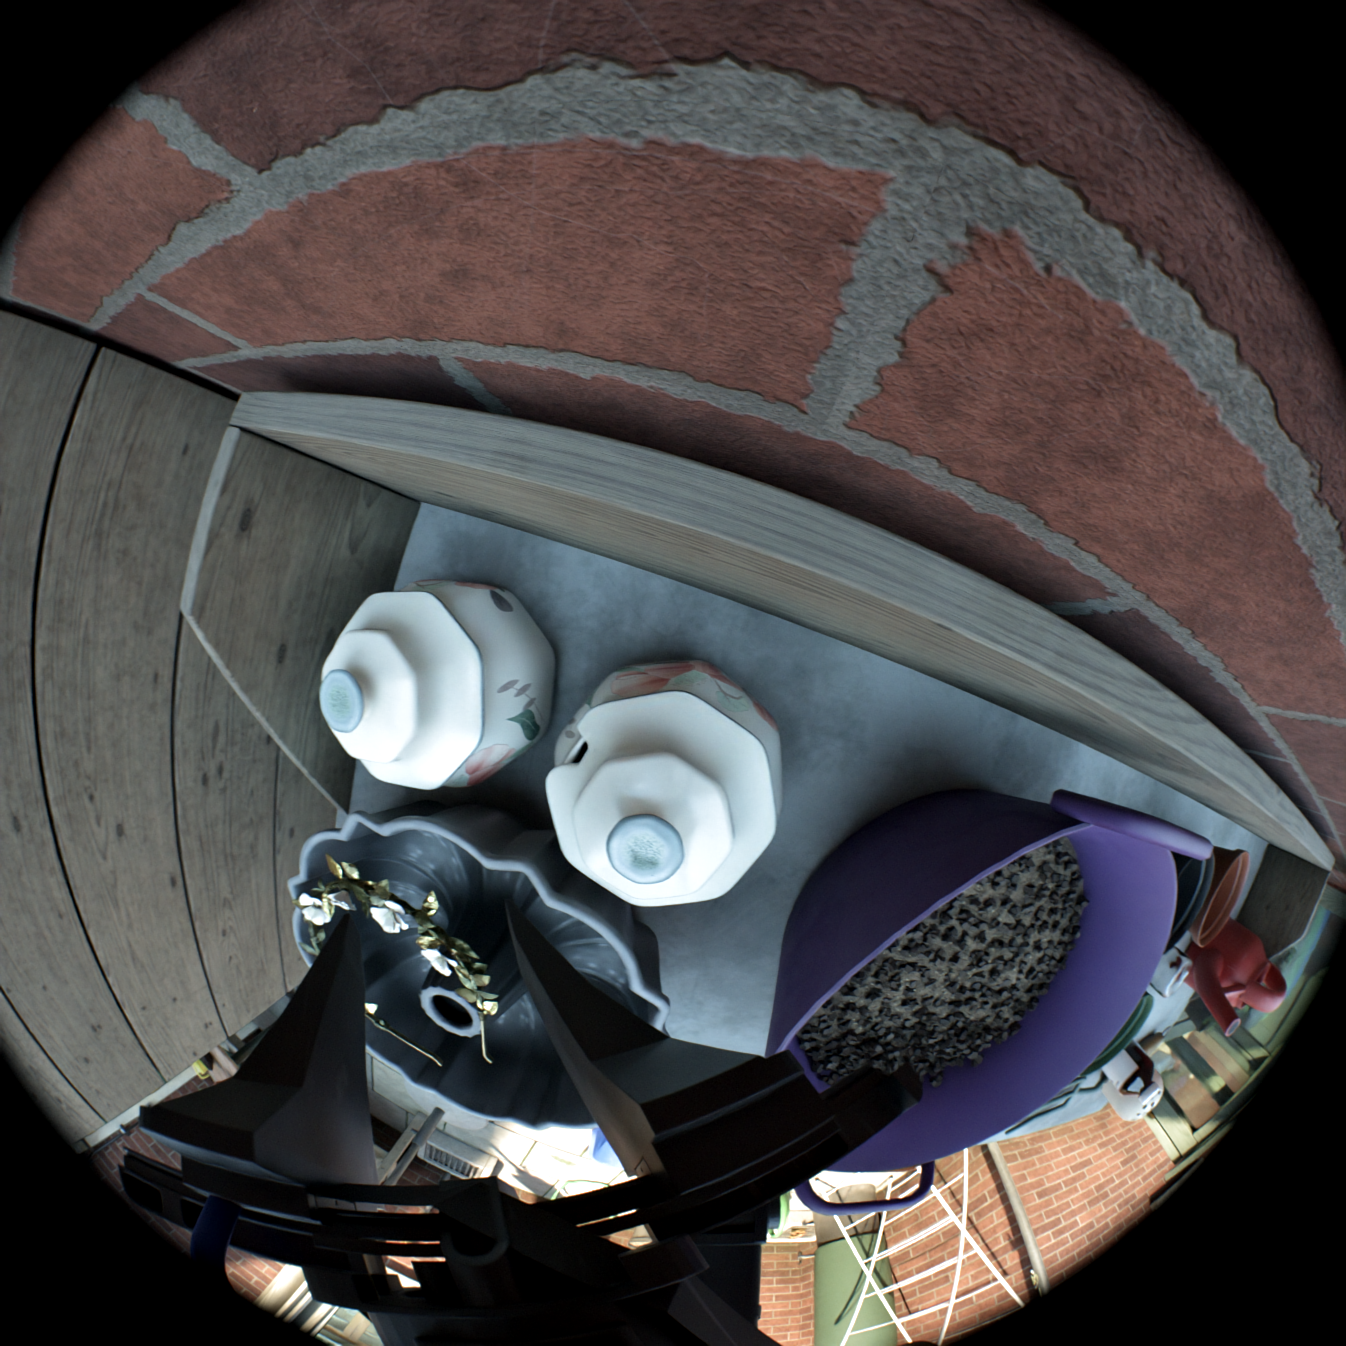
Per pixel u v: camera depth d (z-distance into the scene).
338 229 0.054
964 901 0.191
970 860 0.140
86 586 0.129
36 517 0.081
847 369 0.070
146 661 0.188
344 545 0.239
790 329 0.065
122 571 0.155
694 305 0.068
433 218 0.053
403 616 0.204
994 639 0.099
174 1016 0.180
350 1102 0.054
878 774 0.255
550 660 0.264
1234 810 0.116
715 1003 0.273
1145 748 0.116
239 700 0.284
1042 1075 0.129
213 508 0.143
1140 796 0.215
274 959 0.349
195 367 0.147
